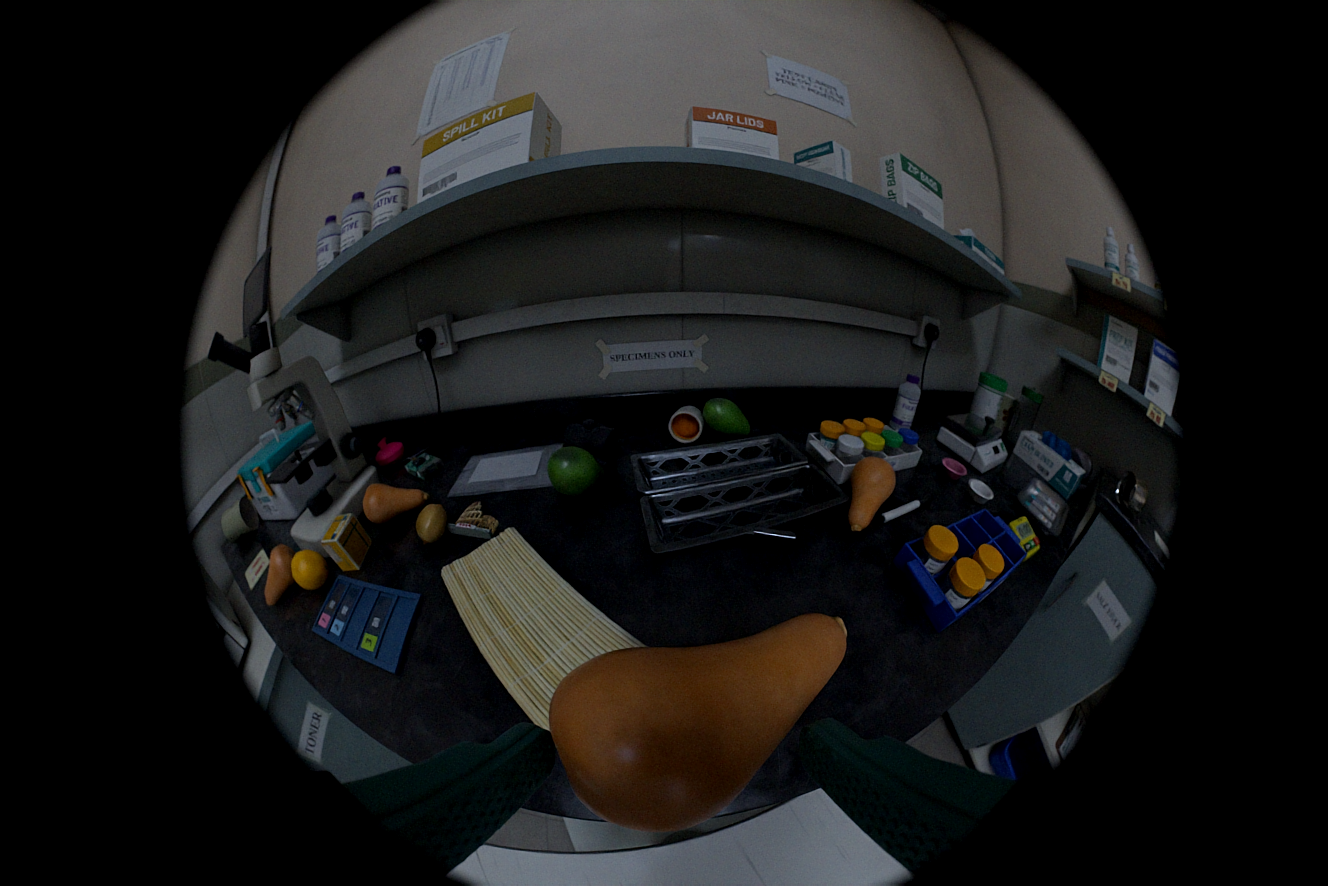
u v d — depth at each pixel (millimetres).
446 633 168
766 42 161
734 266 452
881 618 193
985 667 97
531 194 242
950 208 367
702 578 262
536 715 121
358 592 157
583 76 207
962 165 275
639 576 264
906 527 292
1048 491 249
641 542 305
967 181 303
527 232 370
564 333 474
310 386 178
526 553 267
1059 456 265
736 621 217
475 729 97
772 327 517
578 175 219
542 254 396
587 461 341
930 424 573
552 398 525
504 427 526
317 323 230
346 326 328
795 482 373
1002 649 100
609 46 162
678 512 335
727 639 201
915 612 186
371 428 458
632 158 203
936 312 520
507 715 119
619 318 477
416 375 448
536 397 525
